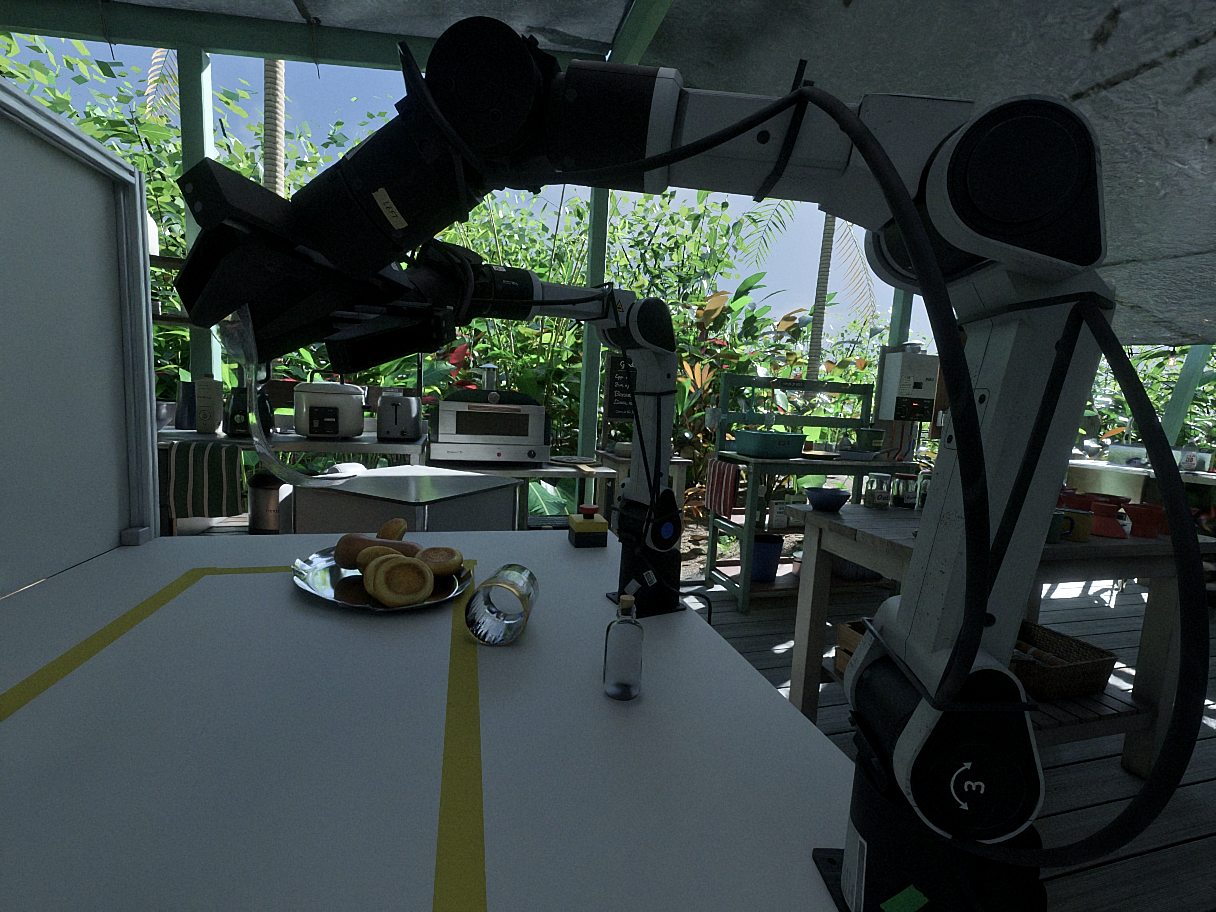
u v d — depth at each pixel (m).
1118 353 0.197
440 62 0.258
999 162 0.225
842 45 2.287
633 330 0.655
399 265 0.389
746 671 0.590
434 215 0.297
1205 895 1.303
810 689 1.770
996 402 0.259
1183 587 0.155
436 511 1.213
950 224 0.235
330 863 0.328
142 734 0.437
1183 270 3.166
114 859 0.326
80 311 0.800
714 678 0.571
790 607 2.959
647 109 0.256
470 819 0.366
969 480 0.134
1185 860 1.401
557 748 0.443
